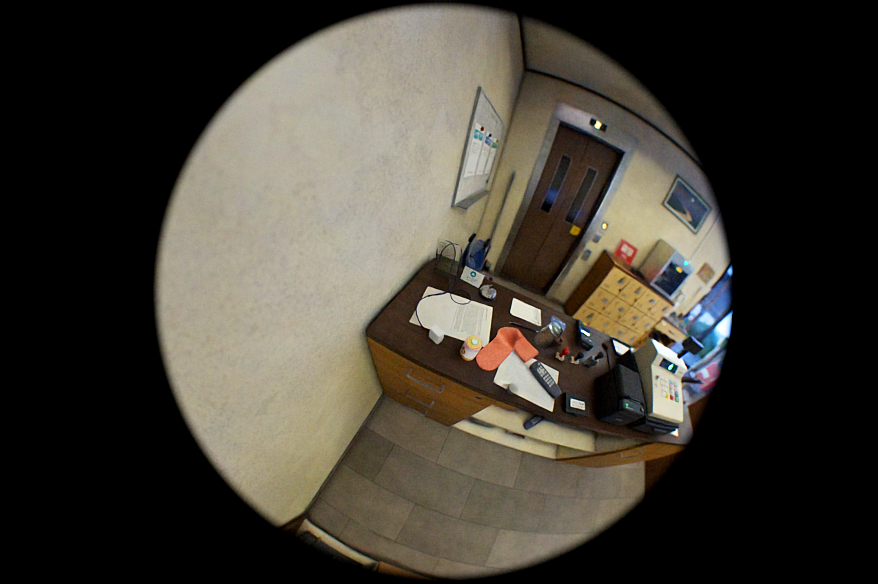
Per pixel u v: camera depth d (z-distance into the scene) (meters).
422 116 0.378
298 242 0.261
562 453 0.888
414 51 0.210
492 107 0.752
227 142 0.089
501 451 1.020
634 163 1.040
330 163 0.245
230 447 0.162
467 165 0.846
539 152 1.457
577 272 2.021
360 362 0.680
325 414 0.528
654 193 1.072
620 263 1.482
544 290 2.500
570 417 0.464
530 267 2.396
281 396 0.311
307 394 0.408
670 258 1.073
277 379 0.293
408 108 0.320
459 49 0.294
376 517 0.592
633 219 1.349
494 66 0.520
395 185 0.446
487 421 0.797
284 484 0.327
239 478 0.163
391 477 0.806
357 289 0.494
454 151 0.661
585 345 0.676
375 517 0.591
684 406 0.448
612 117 0.896
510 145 1.531
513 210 1.953
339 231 0.345
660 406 0.352
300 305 0.315
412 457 0.928
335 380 0.537
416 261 0.829
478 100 0.562
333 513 0.539
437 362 0.560
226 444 0.154
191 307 0.111
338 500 0.612
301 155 0.190
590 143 1.226
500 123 1.050
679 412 0.318
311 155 0.205
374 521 0.569
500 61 0.533
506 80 0.744
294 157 0.182
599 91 0.773
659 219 1.170
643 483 0.631
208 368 0.140
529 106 1.199
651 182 1.035
